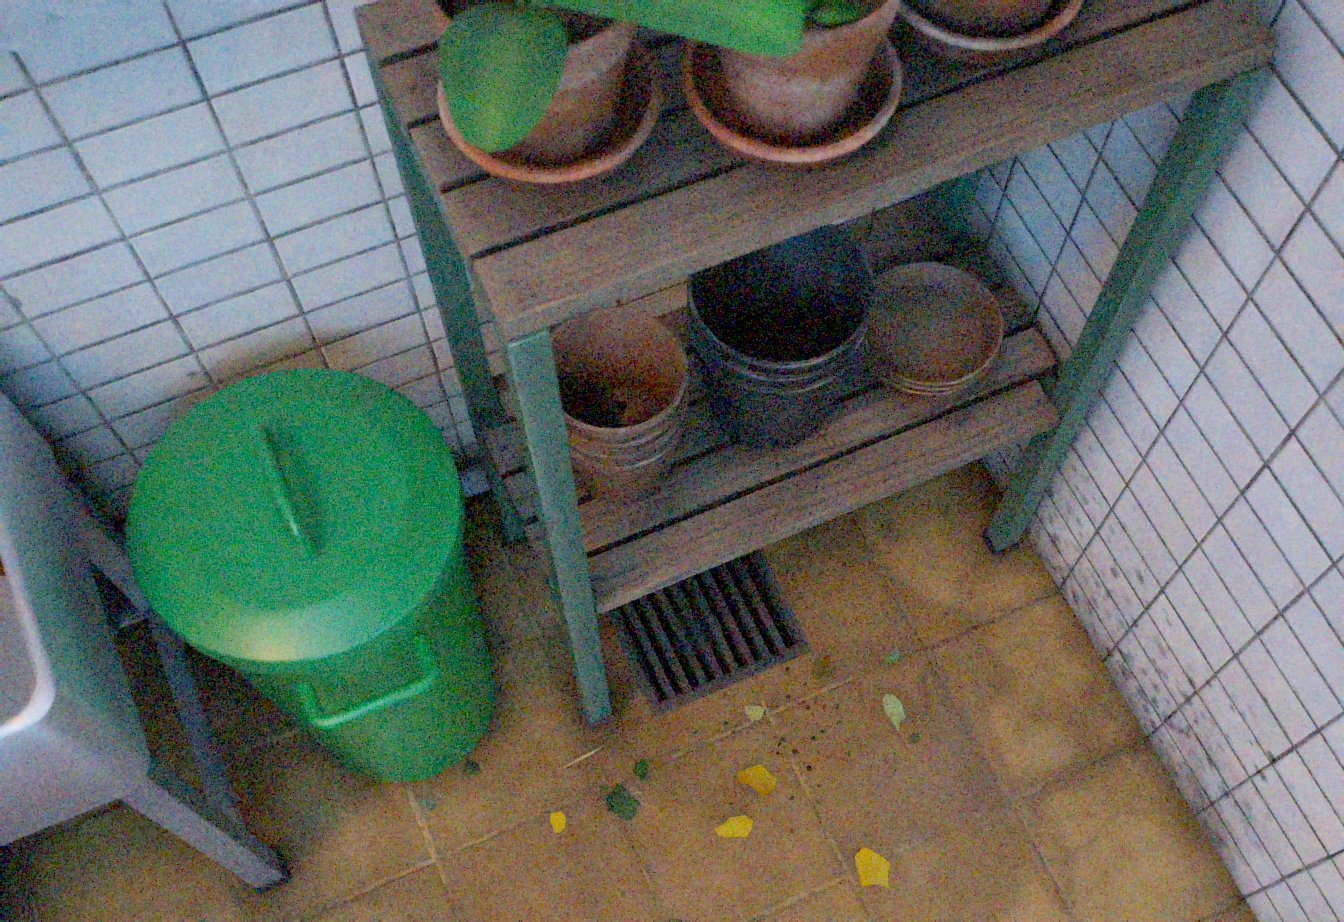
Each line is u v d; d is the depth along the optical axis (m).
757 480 1.227
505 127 0.626
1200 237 1.039
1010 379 1.275
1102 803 1.436
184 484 1.035
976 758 1.450
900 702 1.465
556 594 1.161
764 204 0.796
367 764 1.344
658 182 0.800
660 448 1.125
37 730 0.865
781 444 1.230
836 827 1.418
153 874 1.381
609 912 1.379
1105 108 0.835
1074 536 1.439
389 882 1.384
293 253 1.092
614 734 1.449
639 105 0.807
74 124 0.899
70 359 1.088
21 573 0.894
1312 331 0.962
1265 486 1.087
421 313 1.228
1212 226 1.020
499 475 1.228
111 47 0.862
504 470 1.224
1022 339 1.292
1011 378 1.275
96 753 0.937
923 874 1.402
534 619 1.496
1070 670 1.491
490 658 1.416
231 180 0.998
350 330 1.206
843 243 1.128
